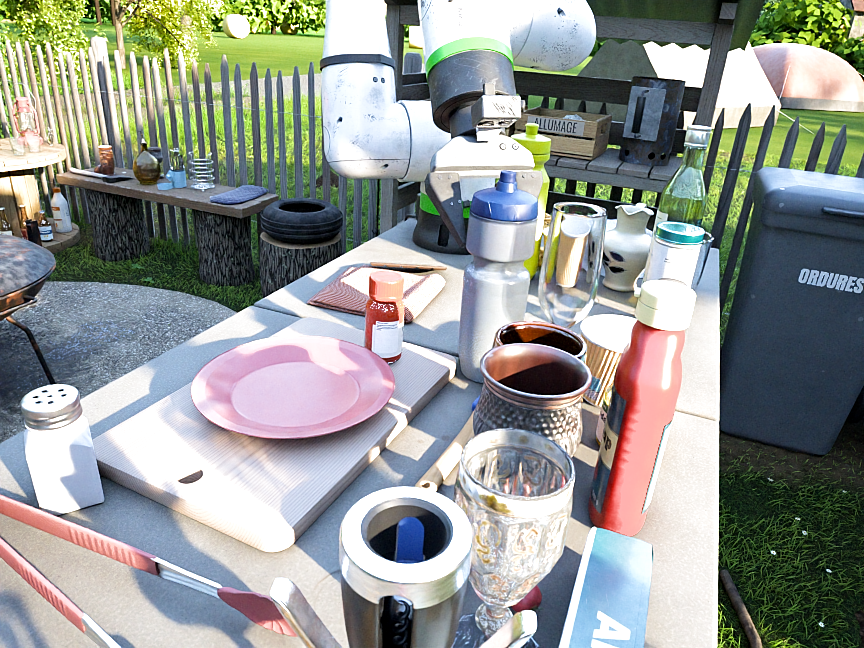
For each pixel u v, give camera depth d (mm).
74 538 456
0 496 474
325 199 3138
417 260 1093
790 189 1798
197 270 3326
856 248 1776
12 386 2200
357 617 235
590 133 2075
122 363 2394
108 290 3009
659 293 446
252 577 451
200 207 2964
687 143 856
